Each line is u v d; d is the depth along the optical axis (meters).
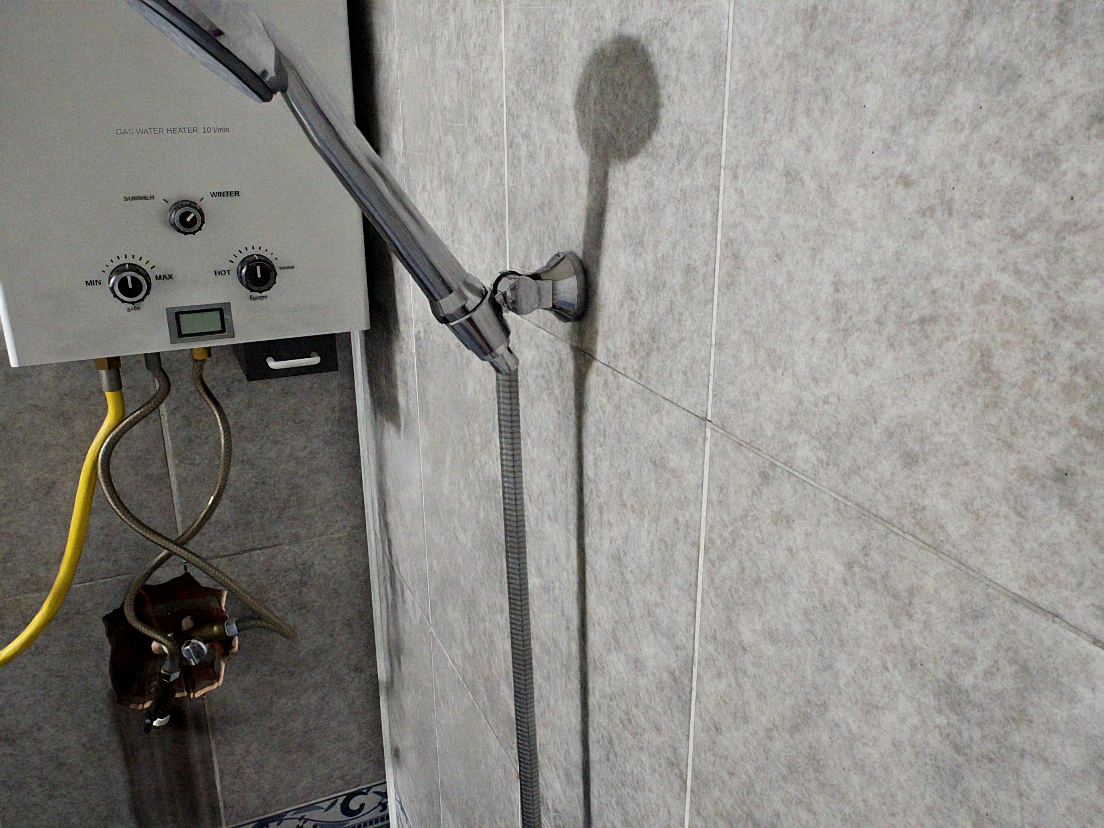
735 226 0.390
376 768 1.341
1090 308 0.249
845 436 0.346
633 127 0.456
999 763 0.301
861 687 0.359
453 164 0.712
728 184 0.390
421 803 1.184
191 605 1.216
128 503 1.078
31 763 1.127
